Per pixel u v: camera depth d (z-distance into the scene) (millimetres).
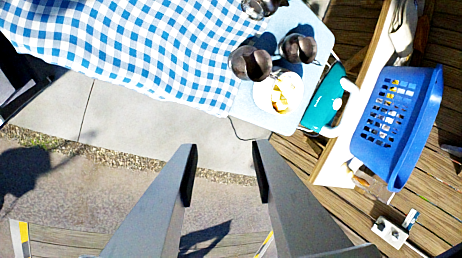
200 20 423
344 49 1450
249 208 2193
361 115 884
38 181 1079
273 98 515
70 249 1345
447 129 814
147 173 1470
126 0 339
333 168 920
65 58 322
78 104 1078
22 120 924
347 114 622
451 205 712
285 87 517
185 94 469
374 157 780
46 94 961
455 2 778
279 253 53
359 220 1098
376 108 851
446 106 835
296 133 1645
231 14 450
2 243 1003
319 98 682
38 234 1166
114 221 1468
